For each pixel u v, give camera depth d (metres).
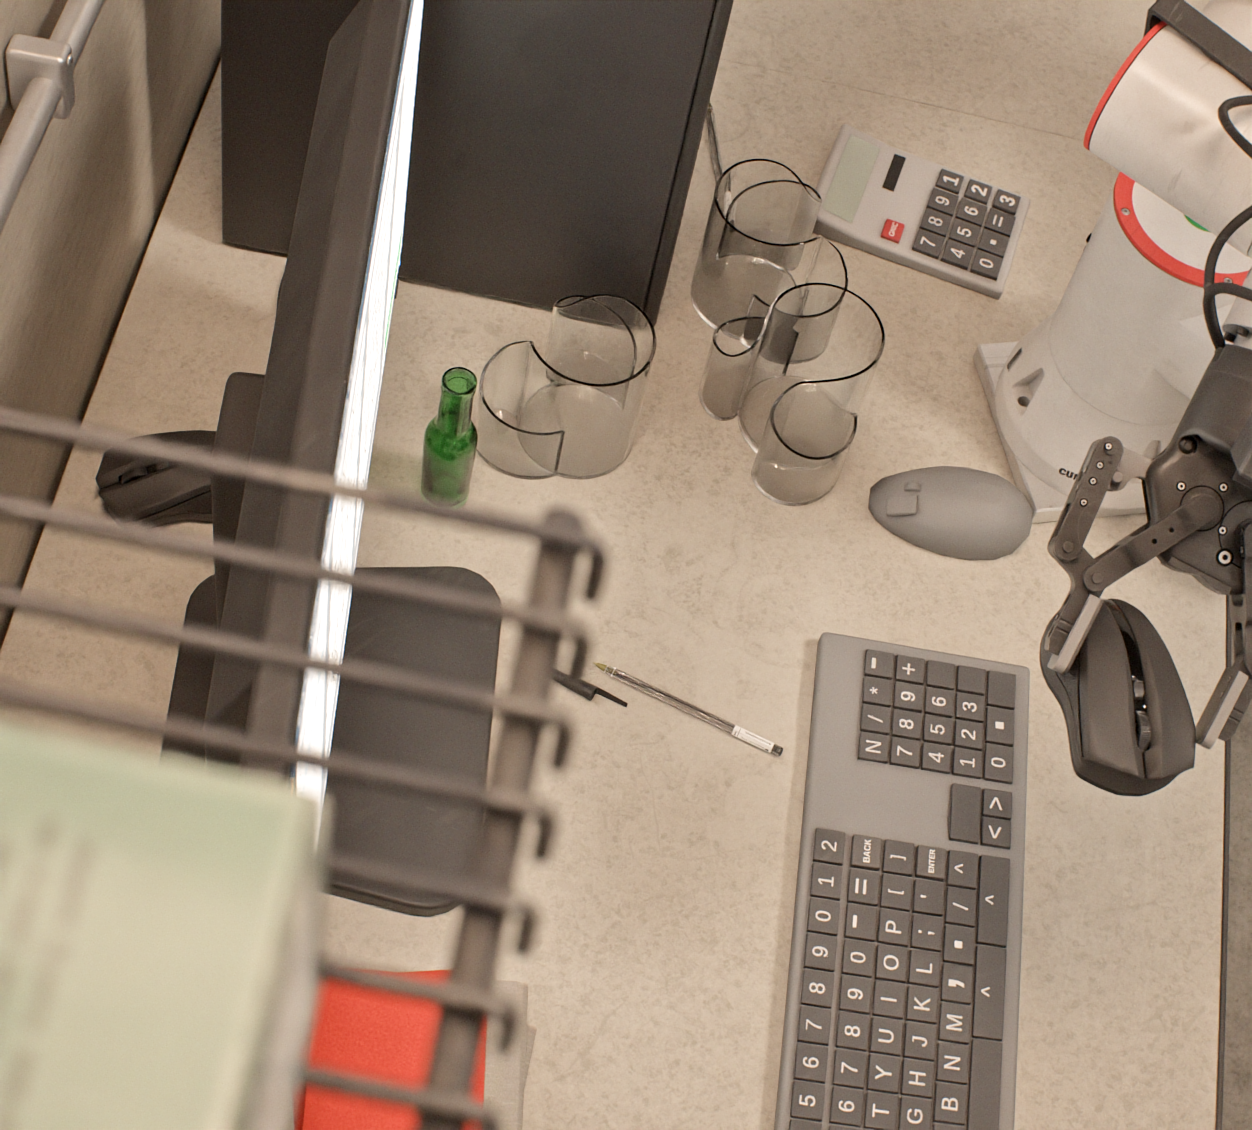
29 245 1.174
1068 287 1.385
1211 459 0.966
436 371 1.436
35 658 1.278
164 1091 0.179
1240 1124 2.020
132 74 1.322
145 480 1.319
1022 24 1.709
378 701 1.282
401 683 0.261
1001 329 1.529
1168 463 0.968
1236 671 0.966
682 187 1.355
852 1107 1.182
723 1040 1.214
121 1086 0.179
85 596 1.306
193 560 1.331
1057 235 1.587
